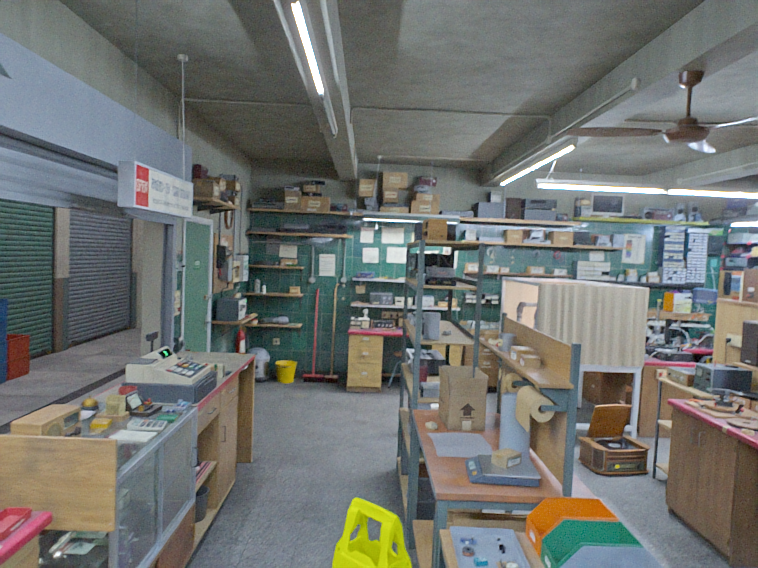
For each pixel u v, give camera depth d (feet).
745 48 8.291
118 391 10.888
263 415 19.896
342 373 25.929
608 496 14.224
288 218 25.477
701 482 12.055
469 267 25.187
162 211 10.648
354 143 20.653
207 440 11.821
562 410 7.451
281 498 13.306
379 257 25.644
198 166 16.939
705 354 23.963
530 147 17.691
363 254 25.612
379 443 17.472
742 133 16.824
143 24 10.447
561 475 7.575
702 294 24.312
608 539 6.505
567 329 17.659
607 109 11.967
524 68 11.951
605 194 24.854
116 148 10.505
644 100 11.116
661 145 18.974
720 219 24.910
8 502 6.818
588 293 17.573
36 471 6.801
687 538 12.196
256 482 14.157
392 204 24.748
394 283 25.724
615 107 11.699
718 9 8.205
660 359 19.489
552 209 24.627
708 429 11.889
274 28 10.371
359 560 6.038
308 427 18.758
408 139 19.766
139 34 10.954
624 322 17.676
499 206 24.568
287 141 21.070
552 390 7.363
